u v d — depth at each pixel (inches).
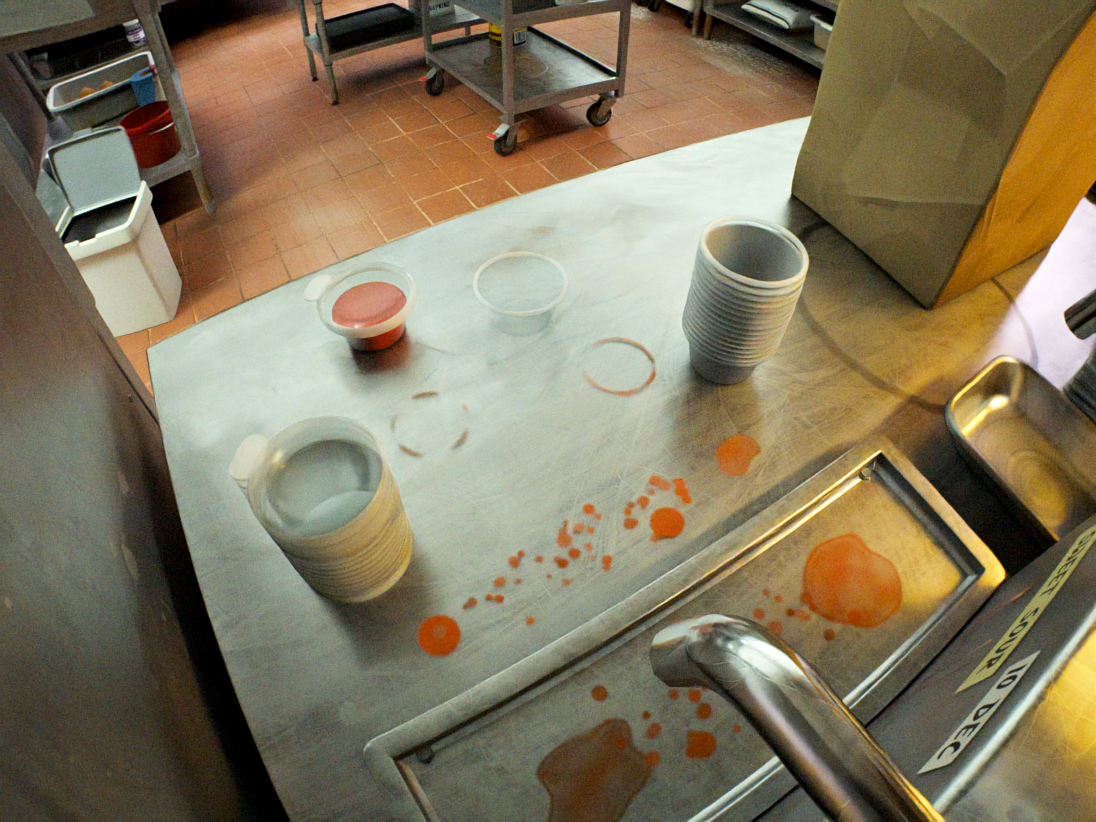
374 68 108.24
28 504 7.70
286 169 86.00
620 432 14.57
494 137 82.35
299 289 17.53
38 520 7.83
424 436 14.46
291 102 100.61
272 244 74.99
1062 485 13.52
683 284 17.63
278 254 73.80
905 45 13.96
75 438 10.68
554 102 82.83
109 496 11.41
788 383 15.51
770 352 14.26
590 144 88.77
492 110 95.50
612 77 86.80
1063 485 13.52
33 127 83.63
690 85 103.31
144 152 69.56
